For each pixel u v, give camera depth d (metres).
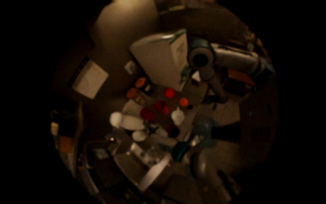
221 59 0.155
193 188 0.738
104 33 0.219
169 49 0.253
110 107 0.501
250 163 0.464
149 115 0.488
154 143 0.201
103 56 0.301
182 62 0.381
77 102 0.265
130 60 0.474
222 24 0.237
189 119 0.471
